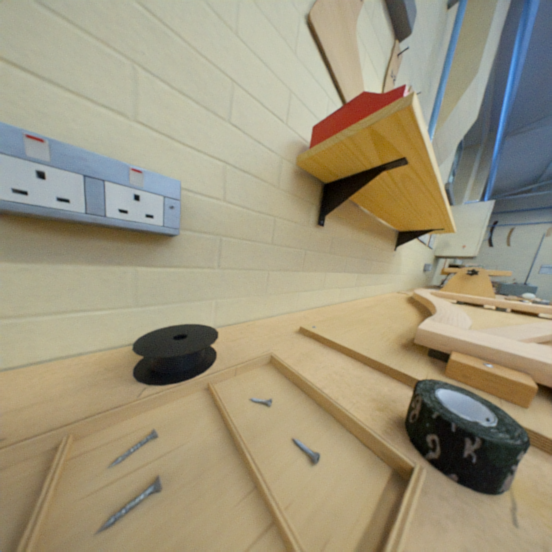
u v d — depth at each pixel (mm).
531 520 97
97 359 205
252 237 335
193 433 126
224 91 252
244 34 253
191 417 138
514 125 2622
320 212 432
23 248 170
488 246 5125
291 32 298
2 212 147
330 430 136
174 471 103
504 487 105
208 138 252
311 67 339
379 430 144
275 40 283
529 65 1876
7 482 93
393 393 188
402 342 292
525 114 2454
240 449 114
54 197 151
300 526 85
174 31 205
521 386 164
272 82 295
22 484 92
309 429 136
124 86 189
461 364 194
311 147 342
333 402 148
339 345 269
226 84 252
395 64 518
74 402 147
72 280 195
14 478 94
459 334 234
